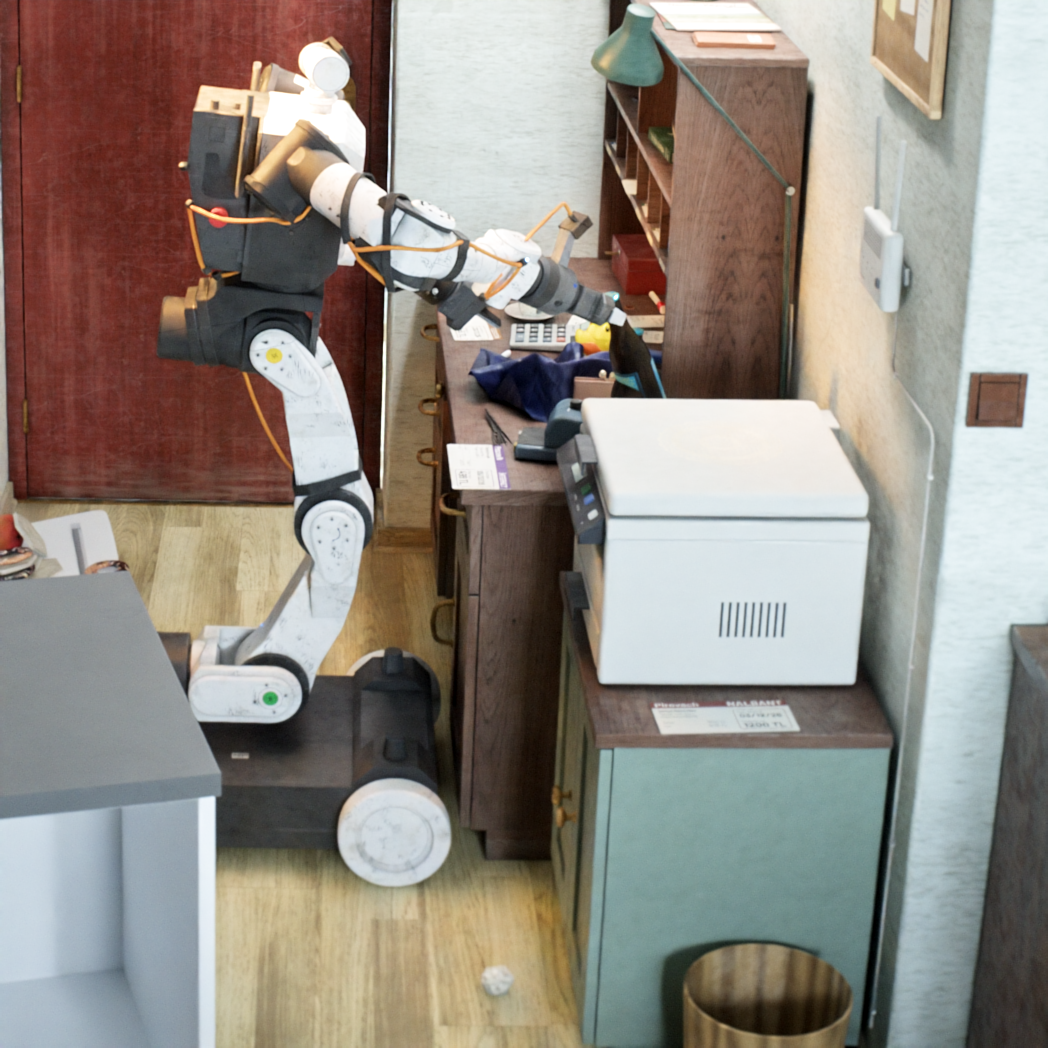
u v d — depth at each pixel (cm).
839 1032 338.4
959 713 338.5
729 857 357.0
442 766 466.1
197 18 563.3
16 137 570.6
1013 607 334.1
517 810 427.7
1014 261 320.6
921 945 348.7
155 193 574.5
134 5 562.4
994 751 340.2
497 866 429.7
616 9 532.4
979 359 324.2
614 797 354.1
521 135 544.0
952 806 342.6
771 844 356.5
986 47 314.8
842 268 402.1
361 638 522.1
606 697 362.3
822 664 364.4
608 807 354.7
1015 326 323.0
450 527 522.0
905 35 353.4
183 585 547.6
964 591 333.4
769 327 438.3
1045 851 317.3
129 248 578.1
